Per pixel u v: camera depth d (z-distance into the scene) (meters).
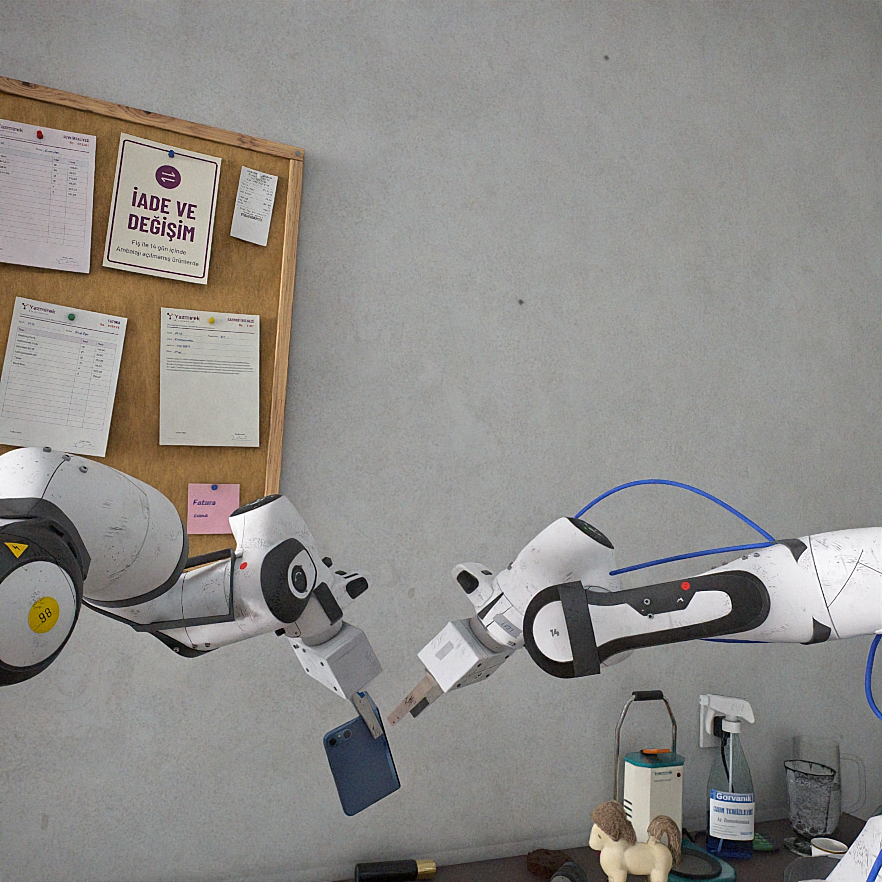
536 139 1.479
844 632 0.779
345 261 1.310
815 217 1.769
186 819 1.156
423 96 1.389
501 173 1.444
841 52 1.839
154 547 0.665
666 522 1.546
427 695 1.070
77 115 1.147
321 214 1.299
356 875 1.219
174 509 0.709
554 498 1.446
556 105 1.503
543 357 1.455
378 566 1.300
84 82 1.163
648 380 1.550
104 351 1.138
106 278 1.149
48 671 1.095
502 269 1.432
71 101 1.139
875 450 1.800
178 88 1.218
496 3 1.462
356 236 1.321
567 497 1.457
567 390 1.472
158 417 1.166
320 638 0.988
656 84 1.606
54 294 1.120
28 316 1.101
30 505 0.565
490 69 1.448
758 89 1.722
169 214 1.187
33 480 0.580
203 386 1.190
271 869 1.200
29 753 1.080
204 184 1.212
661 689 1.516
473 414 1.389
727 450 1.621
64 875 1.088
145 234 1.170
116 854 1.115
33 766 1.081
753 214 1.693
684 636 0.789
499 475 1.402
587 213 1.516
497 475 1.401
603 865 1.199
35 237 1.108
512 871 1.300
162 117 1.190
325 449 1.276
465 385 1.386
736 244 1.667
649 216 1.577
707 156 1.650
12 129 1.110
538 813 1.391
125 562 0.642
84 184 1.142
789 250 1.729
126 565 0.645
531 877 1.282
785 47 1.764
